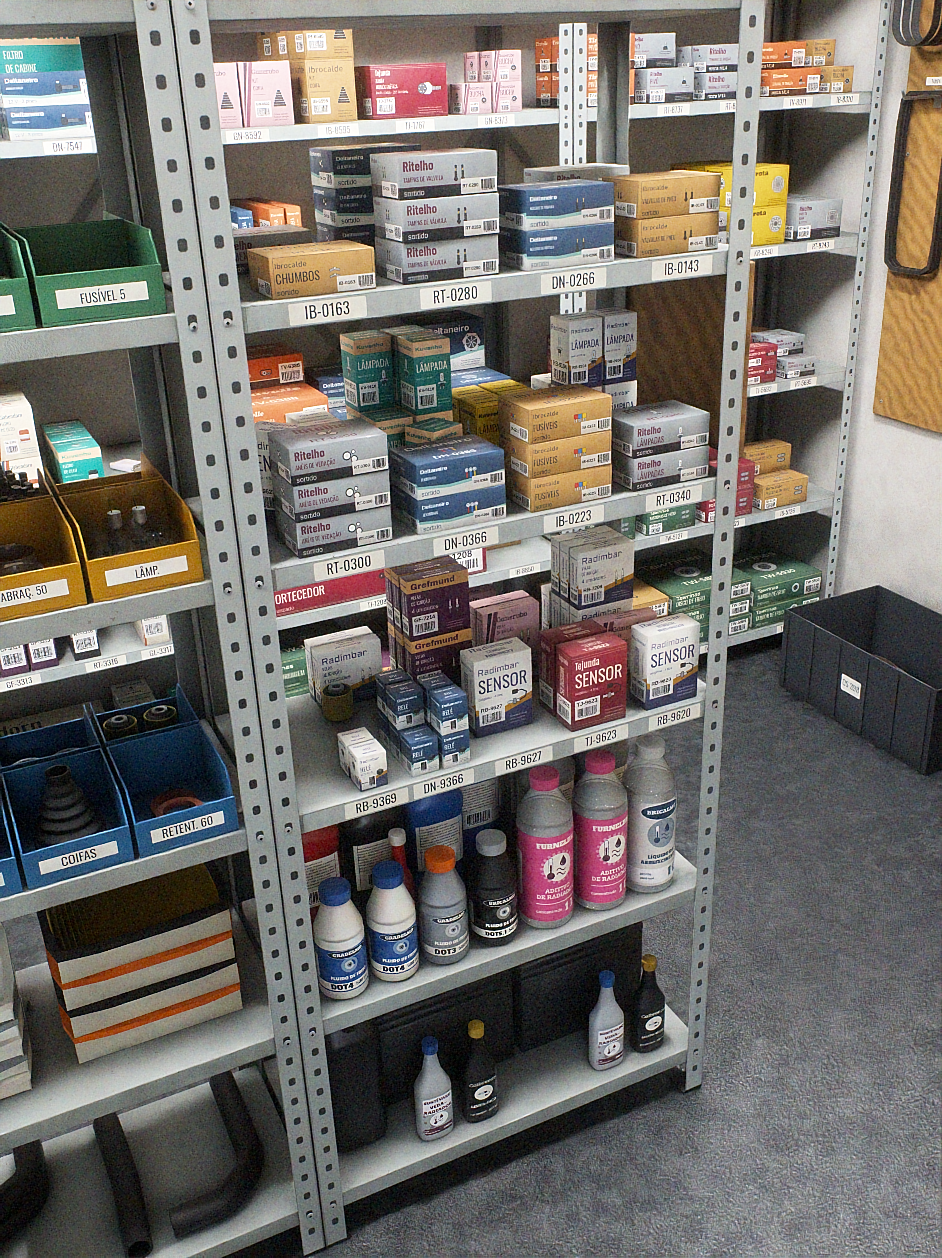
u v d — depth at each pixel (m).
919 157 3.035
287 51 2.521
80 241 1.318
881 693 3.063
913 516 3.339
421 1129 1.892
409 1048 1.938
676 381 1.735
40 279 1.179
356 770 1.575
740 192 1.482
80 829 1.463
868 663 3.078
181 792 1.557
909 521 3.357
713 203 1.488
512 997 2.003
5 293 1.171
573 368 1.693
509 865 1.771
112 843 1.439
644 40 2.824
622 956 2.080
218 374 1.283
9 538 1.400
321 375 2.911
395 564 1.464
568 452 1.526
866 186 3.138
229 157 2.823
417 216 1.328
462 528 1.494
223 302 1.258
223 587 1.374
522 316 3.304
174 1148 1.908
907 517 3.361
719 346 1.627
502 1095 1.980
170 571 1.347
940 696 2.898
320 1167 1.776
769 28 3.313
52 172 2.672
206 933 1.633
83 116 2.299
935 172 3.000
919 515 3.318
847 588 3.648
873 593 3.474
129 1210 1.757
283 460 1.392
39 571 1.284
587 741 1.704
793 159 3.467
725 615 1.727
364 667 1.788
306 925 1.602
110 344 1.227
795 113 3.420
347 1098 1.836
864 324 3.352
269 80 2.420
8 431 2.448
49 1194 1.837
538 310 3.319
